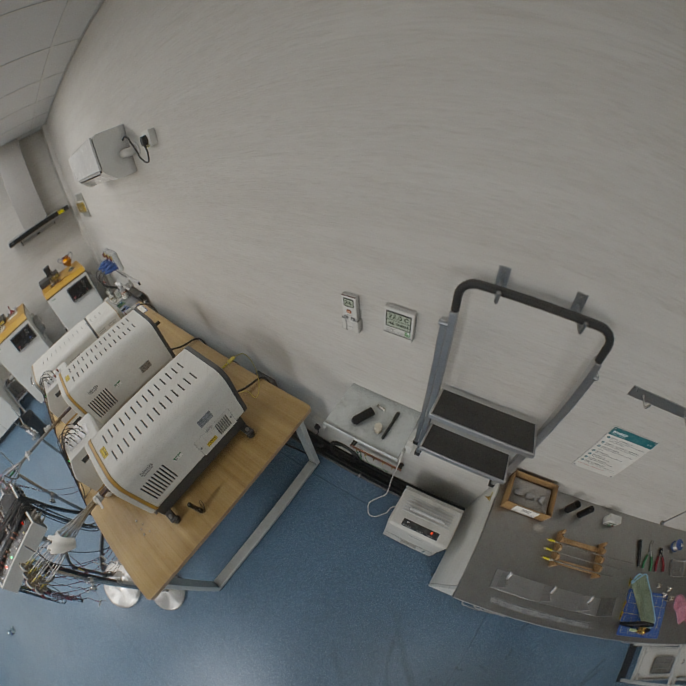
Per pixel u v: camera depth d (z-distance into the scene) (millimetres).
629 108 247
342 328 1114
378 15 368
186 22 516
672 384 453
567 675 615
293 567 1493
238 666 968
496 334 741
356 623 1204
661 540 619
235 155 828
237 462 1294
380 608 1265
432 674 892
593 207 407
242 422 1379
